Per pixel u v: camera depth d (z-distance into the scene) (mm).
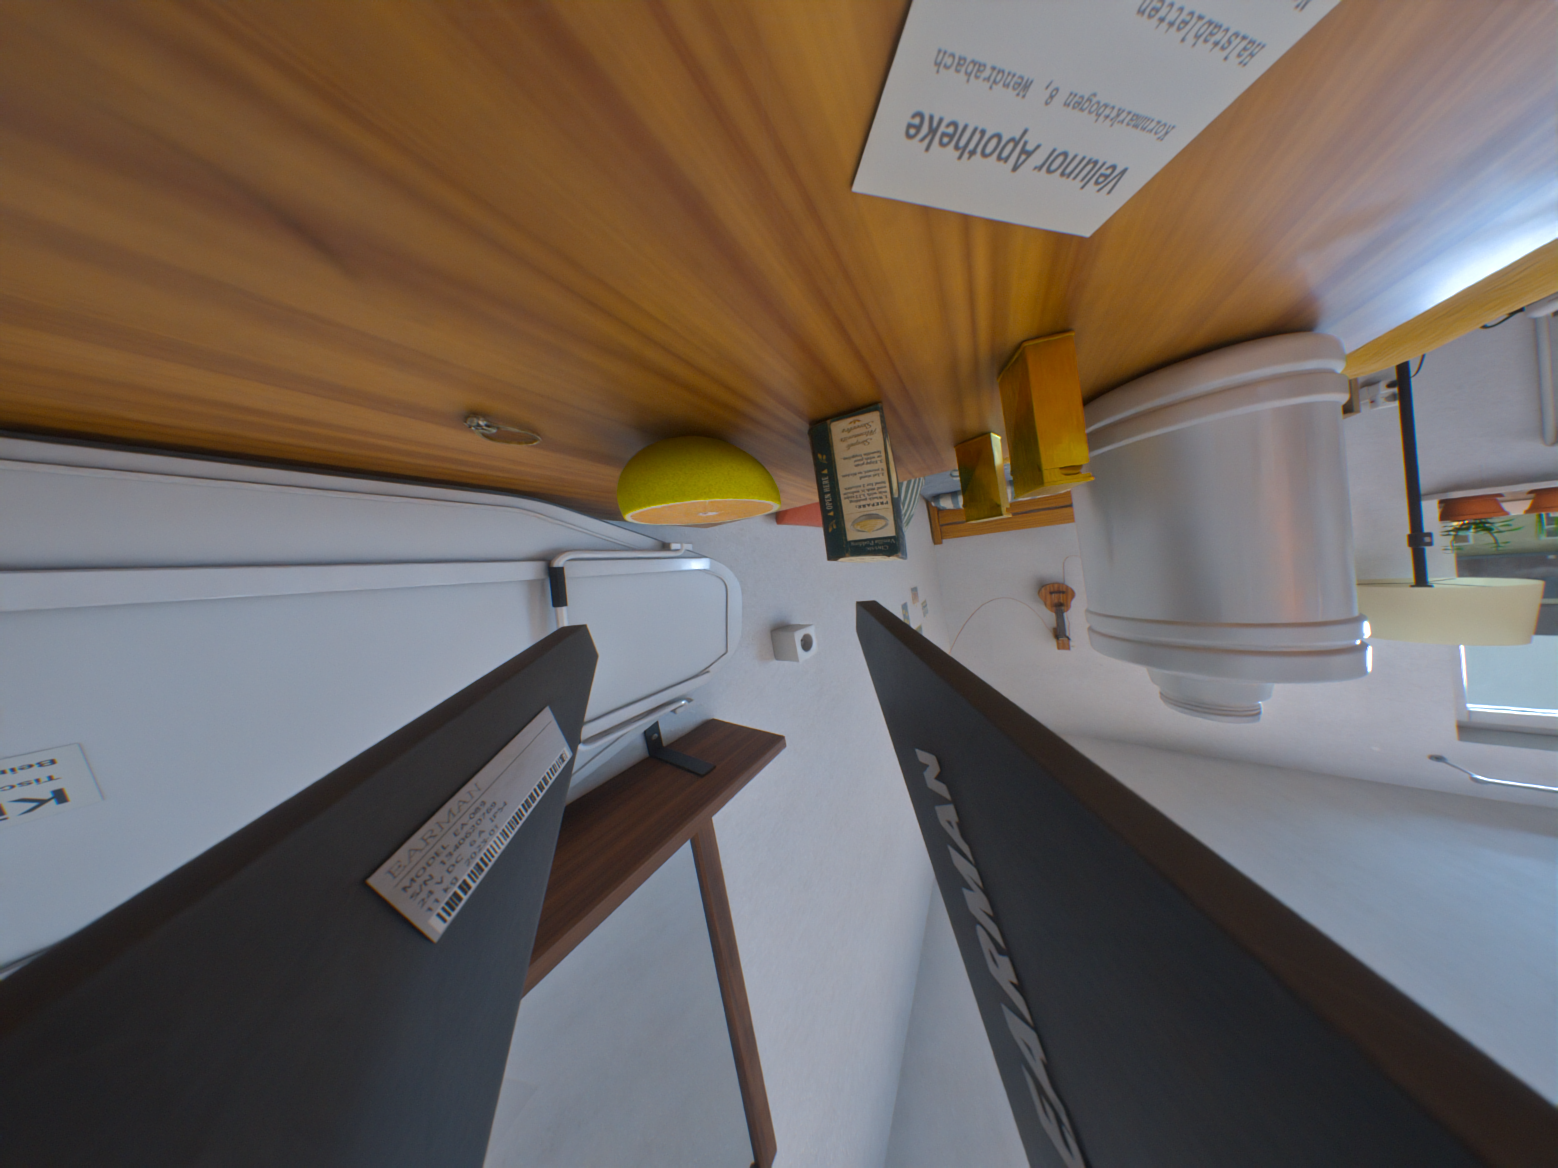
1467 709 1301
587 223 58
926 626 1599
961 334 97
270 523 126
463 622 178
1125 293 88
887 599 1088
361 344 79
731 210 58
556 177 51
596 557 233
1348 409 1072
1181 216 68
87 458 100
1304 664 114
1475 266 91
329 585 137
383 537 150
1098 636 164
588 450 151
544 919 167
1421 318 397
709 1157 309
